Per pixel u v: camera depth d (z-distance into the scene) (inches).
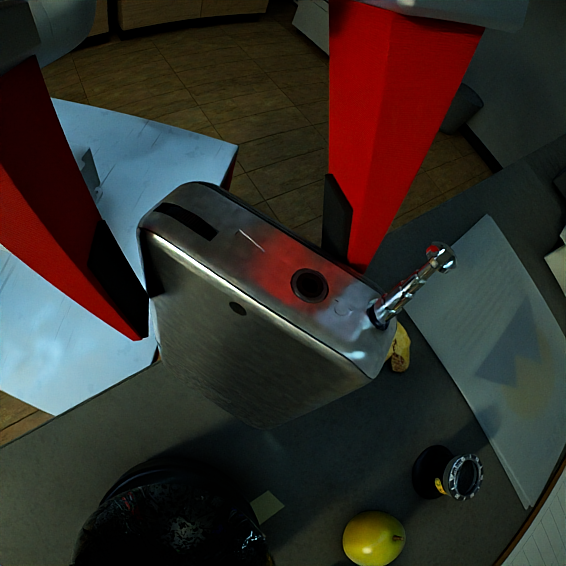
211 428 8.44
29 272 13.03
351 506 8.56
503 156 76.60
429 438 10.07
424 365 11.06
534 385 12.20
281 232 2.92
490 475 10.13
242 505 6.63
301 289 2.66
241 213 2.90
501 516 9.57
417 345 11.27
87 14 7.40
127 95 55.45
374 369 2.65
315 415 9.39
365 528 7.22
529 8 48.84
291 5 89.44
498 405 11.22
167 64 61.75
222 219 2.81
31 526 5.73
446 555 8.50
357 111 2.06
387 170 2.19
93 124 17.00
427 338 11.51
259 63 69.72
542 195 18.95
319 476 8.70
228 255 2.64
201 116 58.10
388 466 9.34
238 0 66.59
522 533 9.34
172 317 3.68
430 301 11.99
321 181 59.80
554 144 24.55
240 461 8.30
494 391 11.40
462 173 75.71
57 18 6.59
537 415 11.66
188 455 7.98
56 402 11.52
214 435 8.39
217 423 8.54
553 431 11.64
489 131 76.44
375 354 2.65
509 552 8.88
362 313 2.72
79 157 12.83
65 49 7.87
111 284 2.66
